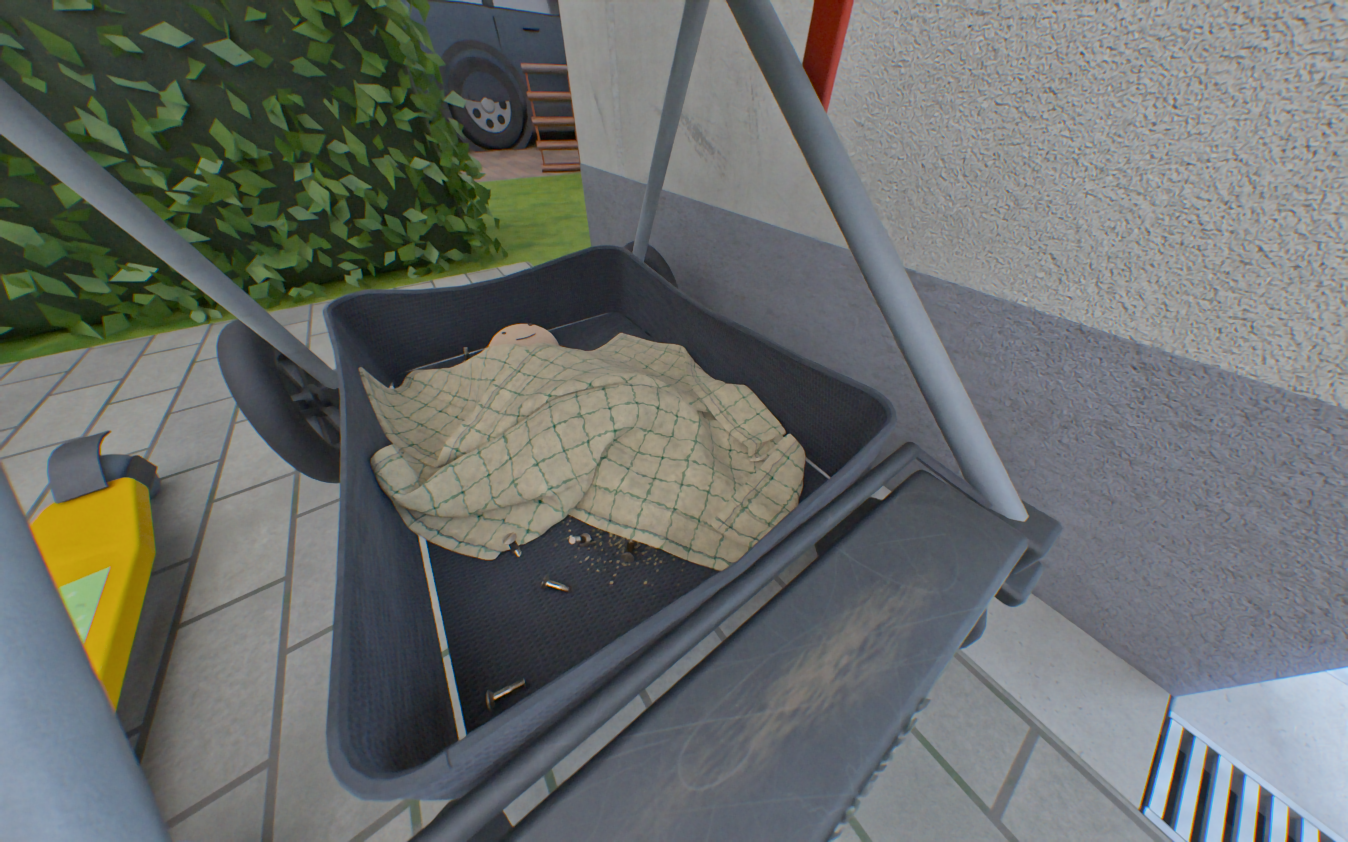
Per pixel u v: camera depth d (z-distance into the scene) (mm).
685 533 259
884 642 172
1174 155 245
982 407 396
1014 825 294
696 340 424
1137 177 260
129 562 375
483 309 446
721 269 652
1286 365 241
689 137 595
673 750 143
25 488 518
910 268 403
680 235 710
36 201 718
